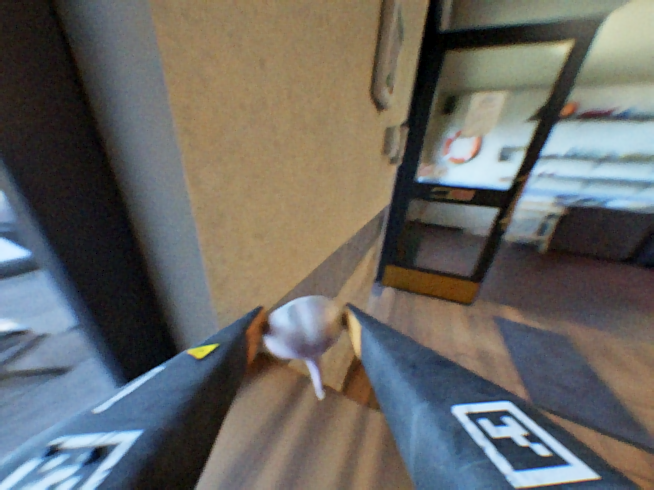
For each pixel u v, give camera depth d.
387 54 0.382
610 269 3.134
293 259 0.284
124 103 0.131
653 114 2.954
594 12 1.792
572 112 3.150
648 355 1.597
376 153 0.577
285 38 0.179
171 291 0.200
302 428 0.187
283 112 0.198
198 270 0.165
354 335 0.124
